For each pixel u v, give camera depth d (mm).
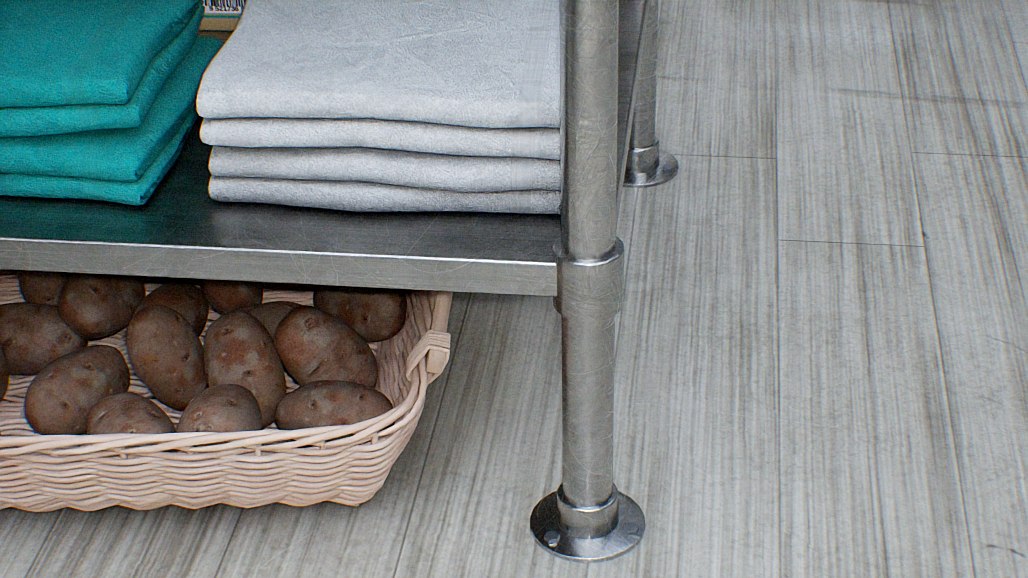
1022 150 1970
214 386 1450
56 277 1593
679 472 1480
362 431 1365
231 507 1452
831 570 1369
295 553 1400
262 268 1311
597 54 1179
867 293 1717
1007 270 1749
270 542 1412
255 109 1307
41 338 1563
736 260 1776
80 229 1335
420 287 1302
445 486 1470
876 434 1520
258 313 1554
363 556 1395
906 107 2070
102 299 1546
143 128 1383
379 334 1589
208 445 1385
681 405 1563
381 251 1297
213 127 1315
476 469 1489
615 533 1405
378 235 1317
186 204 1365
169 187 1390
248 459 1369
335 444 1364
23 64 1346
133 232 1329
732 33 2266
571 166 1229
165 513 1447
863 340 1646
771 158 1966
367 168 1324
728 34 2264
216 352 1499
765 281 1741
